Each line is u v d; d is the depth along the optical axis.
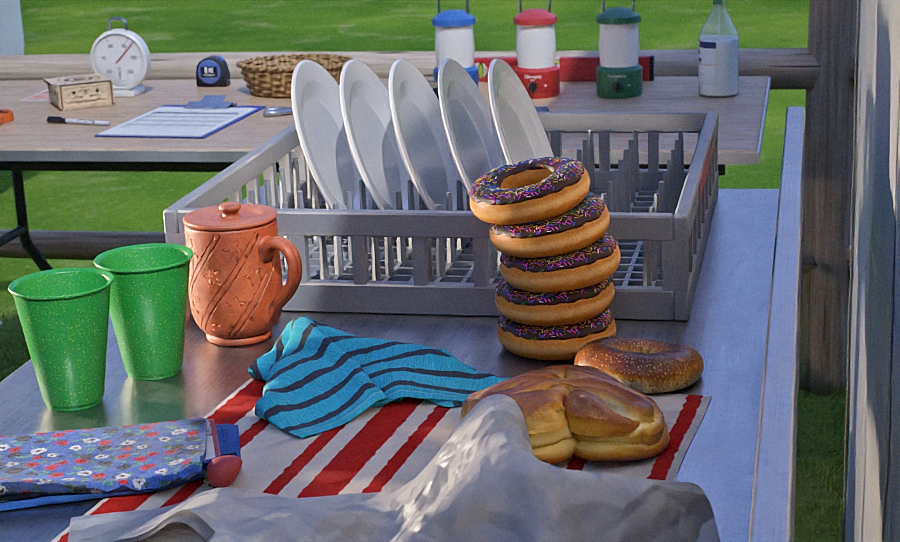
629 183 1.887
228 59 4.006
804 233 3.831
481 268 1.577
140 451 1.263
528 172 1.468
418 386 1.375
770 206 1.947
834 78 3.691
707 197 1.823
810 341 3.881
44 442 1.291
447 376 1.400
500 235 1.431
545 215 1.407
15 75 4.126
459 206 1.768
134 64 3.673
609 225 1.538
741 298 1.611
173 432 1.298
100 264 1.448
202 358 1.507
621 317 1.560
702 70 3.377
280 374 1.394
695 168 1.704
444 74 1.762
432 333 1.548
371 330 1.564
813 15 3.688
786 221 1.488
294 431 1.314
